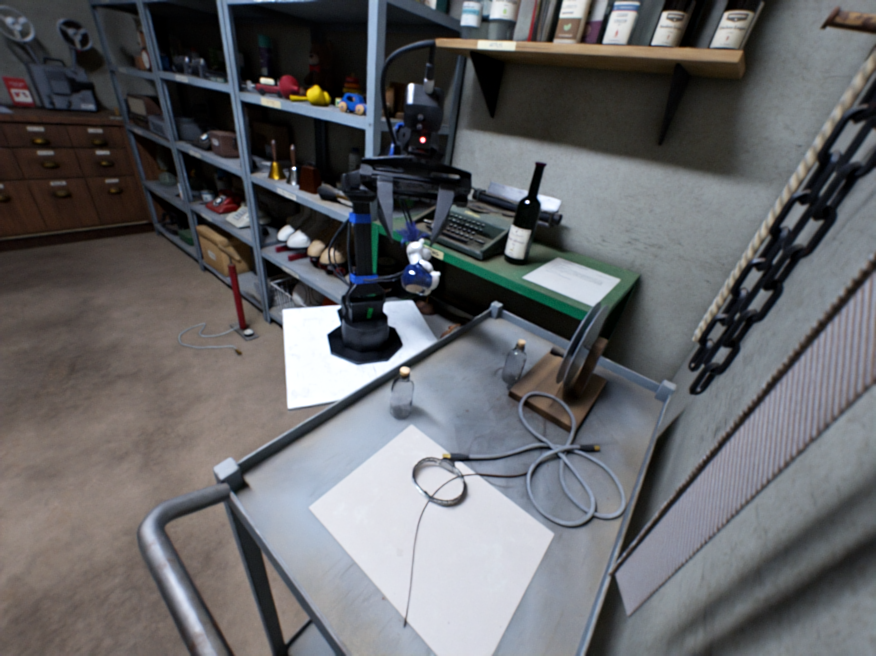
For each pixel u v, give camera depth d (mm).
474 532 477
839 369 143
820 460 248
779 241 283
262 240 2040
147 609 1005
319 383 854
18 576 1029
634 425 694
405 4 1059
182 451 1427
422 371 749
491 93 1287
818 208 241
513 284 1023
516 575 440
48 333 1905
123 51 2976
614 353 1377
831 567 192
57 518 1168
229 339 2059
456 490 526
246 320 2239
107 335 1952
